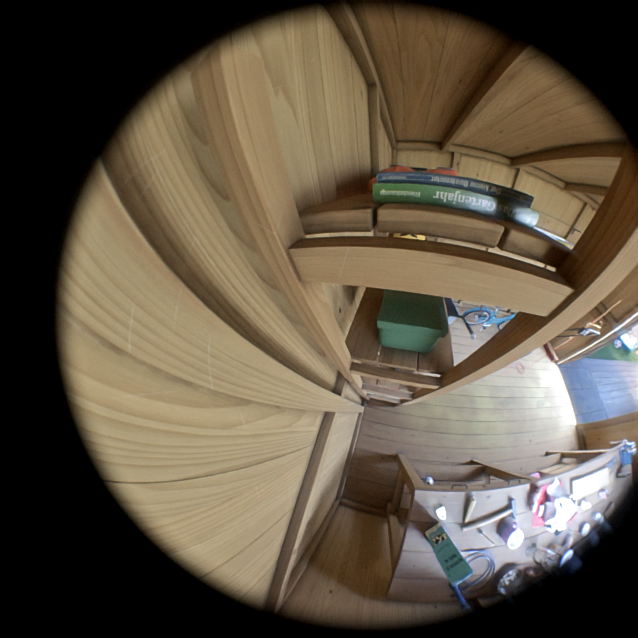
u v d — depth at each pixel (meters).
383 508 0.662
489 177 0.824
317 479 0.293
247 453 0.128
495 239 0.086
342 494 0.755
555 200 0.637
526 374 1.284
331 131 0.181
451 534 0.193
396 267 0.101
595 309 0.707
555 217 0.747
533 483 0.227
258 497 0.118
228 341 0.095
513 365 1.407
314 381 0.339
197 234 0.072
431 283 0.103
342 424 0.680
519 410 1.031
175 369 0.050
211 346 0.080
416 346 0.359
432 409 1.245
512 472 0.438
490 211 0.107
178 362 0.053
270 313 0.184
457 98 0.227
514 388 1.212
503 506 0.212
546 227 0.874
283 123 0.092
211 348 0.079
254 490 0.116
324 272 0.121
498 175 0.773
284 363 0.224
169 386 0.057
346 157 0.273
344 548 0.265
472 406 1.194
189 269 0.072
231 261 0.113
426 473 0.731
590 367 0.988
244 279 0.134
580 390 0.865
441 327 0.285
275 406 0.199
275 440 0.192
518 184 0.726
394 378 0.360
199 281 0.084
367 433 1.143
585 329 0.652
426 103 0.310
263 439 0.164
